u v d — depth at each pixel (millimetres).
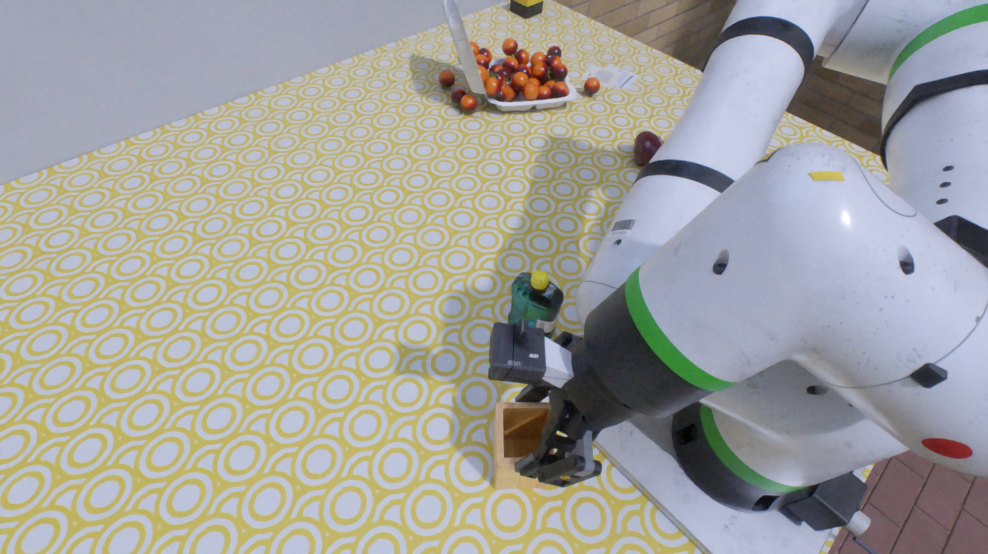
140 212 771
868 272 218
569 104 1020
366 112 970
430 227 778
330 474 535
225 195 804
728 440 460
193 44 865
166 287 683
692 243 270
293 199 805
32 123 776
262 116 946
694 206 412
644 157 856
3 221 747
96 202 781
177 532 494
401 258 735
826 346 242
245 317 657
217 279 695
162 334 636
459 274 720
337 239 753
